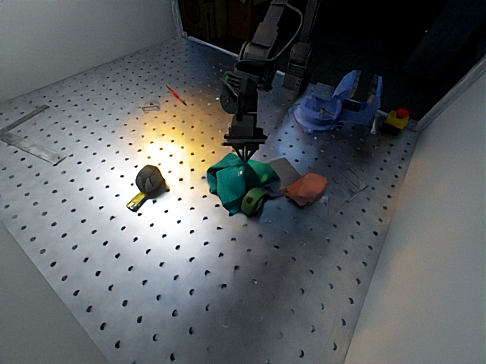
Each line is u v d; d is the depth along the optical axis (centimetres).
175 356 37.9
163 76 92.0
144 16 98.8
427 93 267.0
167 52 105.7
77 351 32.6
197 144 68.3
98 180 58.1
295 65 80.7
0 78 72.3
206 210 54.3
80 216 51.6
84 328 38.7
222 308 41.6
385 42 361.0
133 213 52.7
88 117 73.4
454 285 26.7
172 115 76.4
